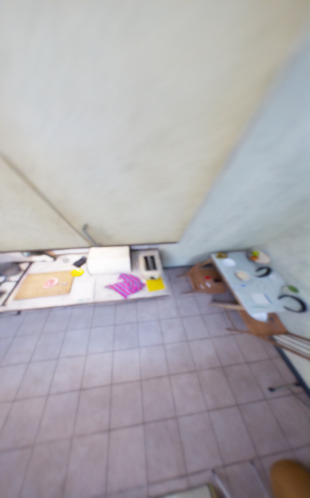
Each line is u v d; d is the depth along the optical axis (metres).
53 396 0.996
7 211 0.259
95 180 0.212
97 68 0.111
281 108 0.314
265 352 1.227
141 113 0.141
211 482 0.771
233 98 0.136
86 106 0.132
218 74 0.120
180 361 1.164
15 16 0.088
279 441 0.878
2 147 0.158
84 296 0.796
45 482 0.758
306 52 0.241
